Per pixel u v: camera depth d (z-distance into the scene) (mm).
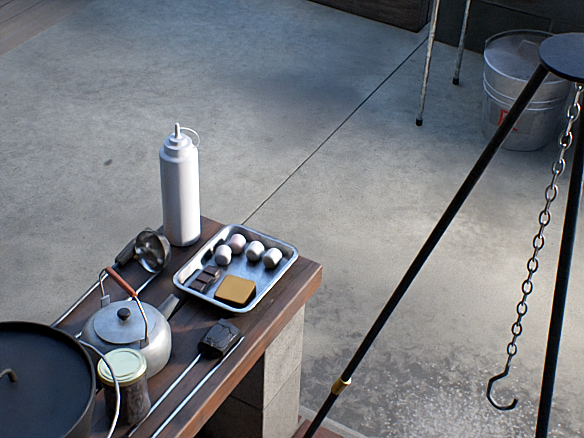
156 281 1814
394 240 2668
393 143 3026
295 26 3579
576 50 980
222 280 1786
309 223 2710
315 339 2370
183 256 1871
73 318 1734
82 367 1418
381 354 2341
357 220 2728
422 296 2501
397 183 2868
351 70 3354
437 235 1186
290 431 2105
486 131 3049
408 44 3507
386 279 2545
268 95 3212
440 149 3010
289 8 3684
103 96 3166
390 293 2505
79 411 1357
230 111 3130
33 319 2389
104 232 2647
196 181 1818
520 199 2831
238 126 3066
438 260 2611
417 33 3571
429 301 2488
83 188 2792
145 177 2843
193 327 1727
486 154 1087
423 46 3499
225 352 1665
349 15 3659
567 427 2198
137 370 1501
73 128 3020
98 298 1775
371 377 2284
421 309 2464
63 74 3258
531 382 2294
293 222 2711
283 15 3640
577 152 977
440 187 2861
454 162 2960
